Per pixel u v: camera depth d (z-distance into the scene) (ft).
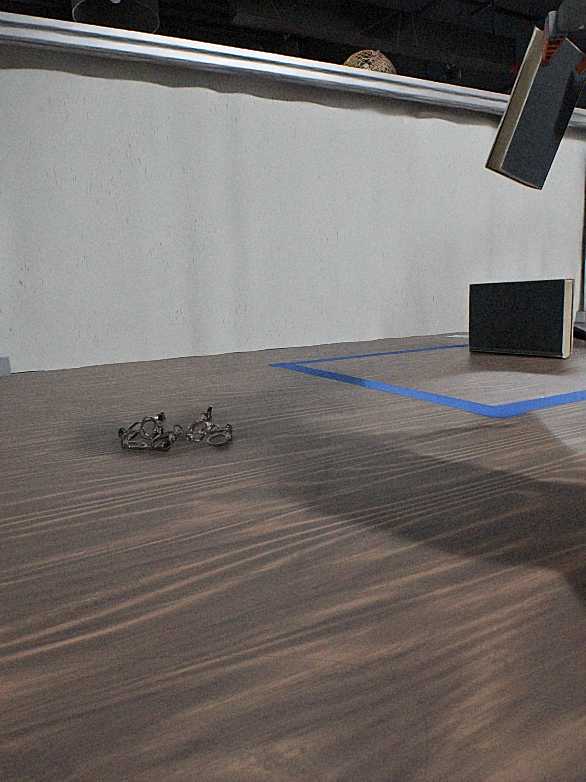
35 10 21.304
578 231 5.628
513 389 2.066
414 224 4.672
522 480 1.084
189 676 0.558
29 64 3.226
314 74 3.876
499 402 1.841
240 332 4.094
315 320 4.357
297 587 0.723
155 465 1.305
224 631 0.633
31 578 0.778
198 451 1.411
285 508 1.000
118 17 8.612
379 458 1.277
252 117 3.884
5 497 1.126
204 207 3.808
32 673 0.571
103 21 8.528
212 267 3.896
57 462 1.369
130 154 3.556
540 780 0.417
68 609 0.693
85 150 3.439
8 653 0.607
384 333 4.719
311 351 3.891
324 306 4.391
